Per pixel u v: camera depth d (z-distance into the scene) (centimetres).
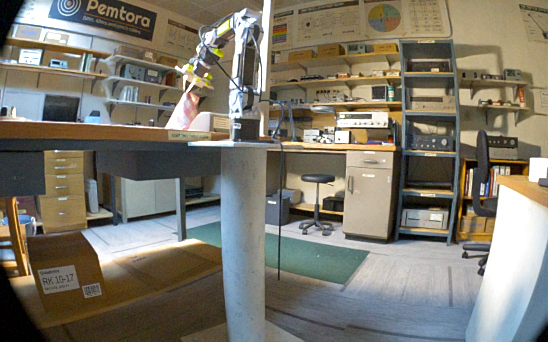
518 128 209.6
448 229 216.3
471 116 237.7
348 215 235.4
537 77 192.2
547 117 188.8
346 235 243.4
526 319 34.6
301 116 328.1
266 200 288.7
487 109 221.6
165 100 349.9
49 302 55.0
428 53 240.5
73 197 186.8
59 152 173.9
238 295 82.9
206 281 149.7
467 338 76.2
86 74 222.9
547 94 186.6
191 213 314.8
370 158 225.9
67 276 64.1
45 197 160.3
